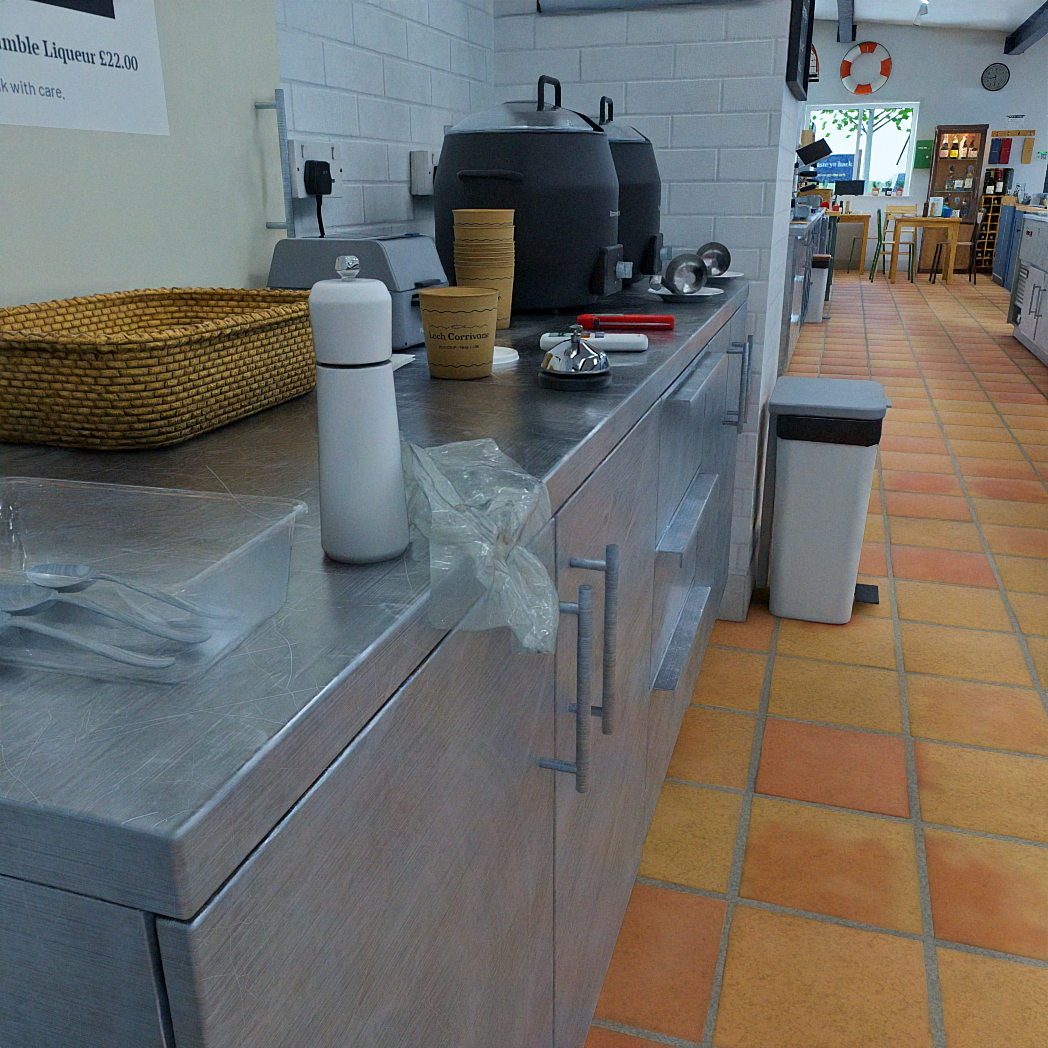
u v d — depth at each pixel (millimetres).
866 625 2552
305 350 1014
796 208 5854
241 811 378
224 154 1276
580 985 1103
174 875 345
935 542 3140
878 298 9811
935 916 1538
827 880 1620
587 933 1113
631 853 1378
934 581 2835
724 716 2121
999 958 1457
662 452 1296
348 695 458
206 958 368
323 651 472
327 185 1503
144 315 1114
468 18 2139
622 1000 1383
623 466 1050
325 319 537
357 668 464
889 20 11788
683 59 2184
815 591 2538
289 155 1457
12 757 386
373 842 507
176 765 380
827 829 1747
